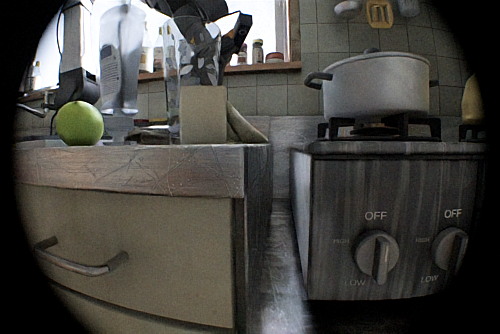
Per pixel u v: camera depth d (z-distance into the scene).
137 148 0.156
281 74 0.669
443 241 0.164
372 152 0.178
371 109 0.290
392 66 0.273
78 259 0.192
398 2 0.547
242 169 0.145
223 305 0.170
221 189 0.148
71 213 0.190
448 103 0.592
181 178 0.152
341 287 0.192
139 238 0.178
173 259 0.175
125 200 0.178
